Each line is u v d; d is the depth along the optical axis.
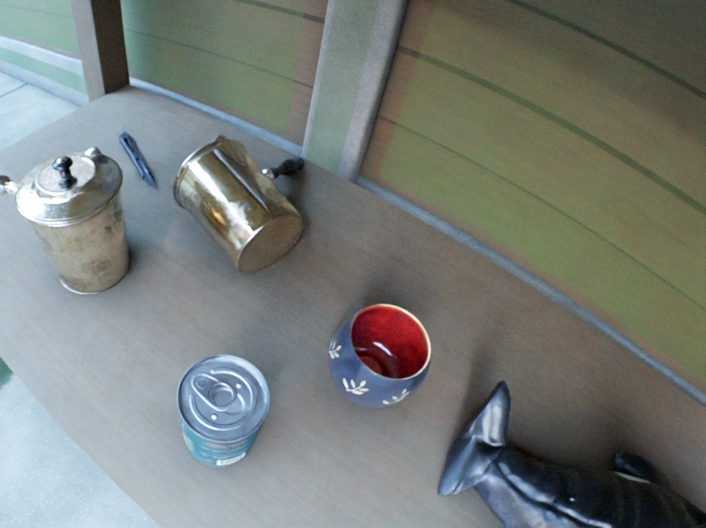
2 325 0.429
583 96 0.332
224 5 0.597
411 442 0.344
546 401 0.358
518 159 0.436
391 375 0.378
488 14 0.357
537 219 0.459
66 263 0.409
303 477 0.330
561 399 0.357
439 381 0.383
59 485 0.482
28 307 0.445
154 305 0.448
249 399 0.280
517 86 0.384
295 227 0.441
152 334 0.425
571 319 0.425
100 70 0.727
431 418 0.358
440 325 0.427
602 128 0.334
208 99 0.765
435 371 0.391
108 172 0.391
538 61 0.348
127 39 0.800
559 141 0.382
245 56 0.641
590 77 0.314
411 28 0.434
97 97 0.793
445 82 0.448
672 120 0.267
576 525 0.219
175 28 0.697
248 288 0.463
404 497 0.312
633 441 0.312
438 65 0.441
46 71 1.097
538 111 0.382
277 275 0.475
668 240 0.328
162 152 0.632
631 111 0.298
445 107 0.470
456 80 0.436
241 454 0.314
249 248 0.420
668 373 0.388
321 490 0.322
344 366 0.334
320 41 0.534
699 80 0.227
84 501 0.471
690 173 0.276
